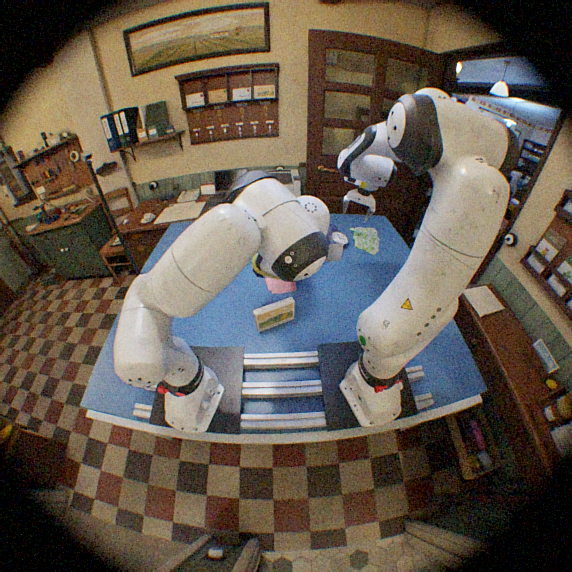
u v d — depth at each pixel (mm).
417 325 313
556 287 556
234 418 560
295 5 892
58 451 867
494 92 1424
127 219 1717
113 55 975
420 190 1730
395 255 1157
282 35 1064
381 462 1034
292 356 714
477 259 227
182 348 452
